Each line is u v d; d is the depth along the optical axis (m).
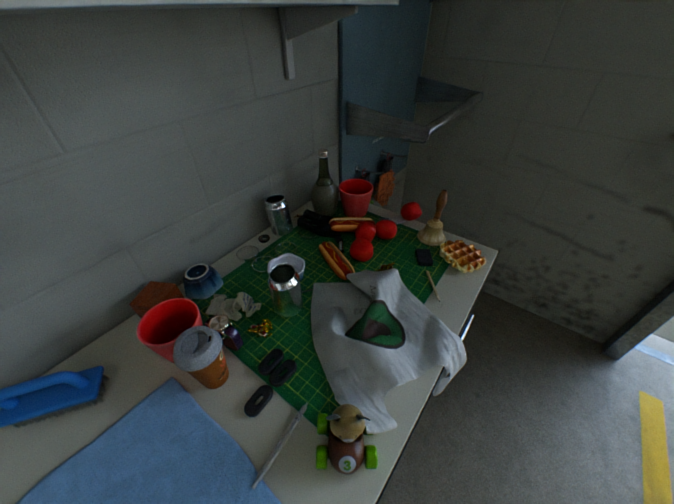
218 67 0.588
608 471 1.080
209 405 0.493
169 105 0.543
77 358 0.561
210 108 0.609
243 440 0.452
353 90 0.950
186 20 0.509
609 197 1.160
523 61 1.101
